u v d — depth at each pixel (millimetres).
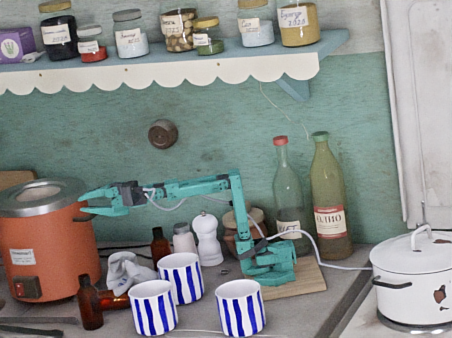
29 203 2458
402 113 2413
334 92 2503
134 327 2351
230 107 2619
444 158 2406
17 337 2410
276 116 2580
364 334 2072
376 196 2548
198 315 2357
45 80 2541
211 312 2361
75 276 2509
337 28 2451
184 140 2698
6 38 2645
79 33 2508
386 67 2436
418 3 2328
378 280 2077
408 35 2353
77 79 2506
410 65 2374
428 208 2451
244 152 2645
